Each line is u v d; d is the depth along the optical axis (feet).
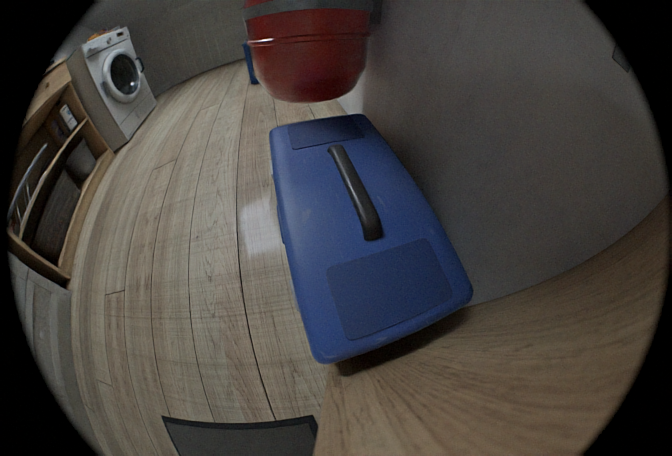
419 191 0.853
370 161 0.931
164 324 0.973
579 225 0.313
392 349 0.810
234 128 2.094
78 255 1.072
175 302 1.071
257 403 0.806
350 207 0.791
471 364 0.302
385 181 0.867
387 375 0.479
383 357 0.720
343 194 0.823
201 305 1.087
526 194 0.528
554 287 0.351
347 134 1.031
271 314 1.104
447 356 0.425
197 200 1.525
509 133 0.520
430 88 0.838
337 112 2.231
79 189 1.415
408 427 0.186
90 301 0.857
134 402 0.530
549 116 0.322
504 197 0.643
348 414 0.294
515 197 0.586
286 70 0.906
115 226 1.350
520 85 0.375
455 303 0.604
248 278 1.209
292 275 0.671
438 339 0.642
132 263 1.172
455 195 0.958
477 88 0.569
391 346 0.887
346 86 1.136
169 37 2.515
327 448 0.177
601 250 0.222
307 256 0.685
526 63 0.298
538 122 0.376
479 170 0.744
